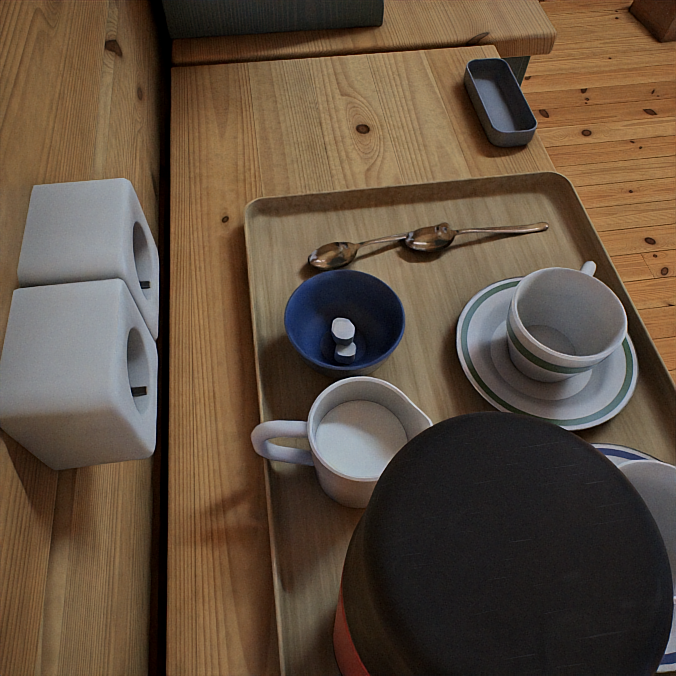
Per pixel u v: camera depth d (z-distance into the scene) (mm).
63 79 332
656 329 1513
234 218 534
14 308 233
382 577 121
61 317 232
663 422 427
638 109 1994
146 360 274
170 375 446
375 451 361
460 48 683
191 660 345
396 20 712
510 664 112
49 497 249
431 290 489
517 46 711
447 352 457
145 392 270
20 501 224
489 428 138
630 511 128
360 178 565
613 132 1928
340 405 377
